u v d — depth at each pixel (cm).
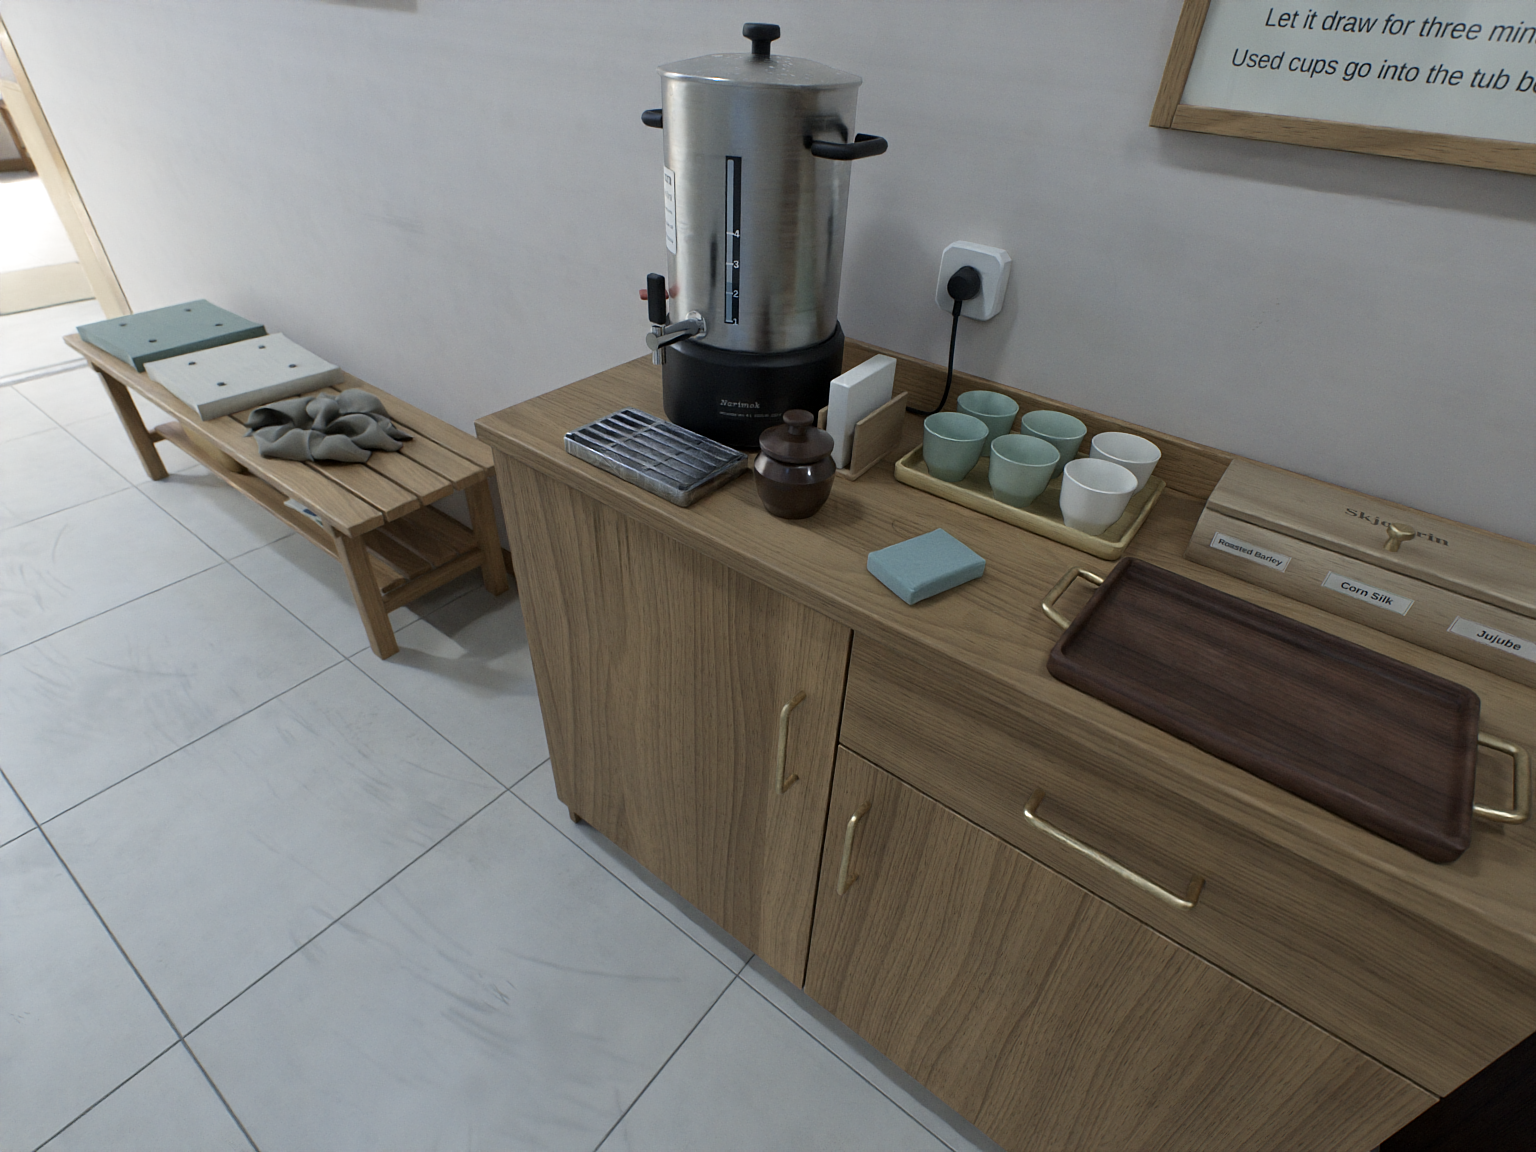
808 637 82.1
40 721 167.2
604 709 118.6
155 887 138.9
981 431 92.3
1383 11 66.9
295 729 168.8
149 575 207.9
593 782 133.8
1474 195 69.4
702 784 110.7
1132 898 71.3
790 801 98.7
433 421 193.2
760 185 80.4
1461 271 72.2
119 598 200.0
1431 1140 104.0
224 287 246.0
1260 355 84.9
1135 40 79.0
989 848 80.0
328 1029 121.8
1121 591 77.0
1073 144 86.5
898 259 105.1
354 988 126.9
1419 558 72.1
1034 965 84.2
